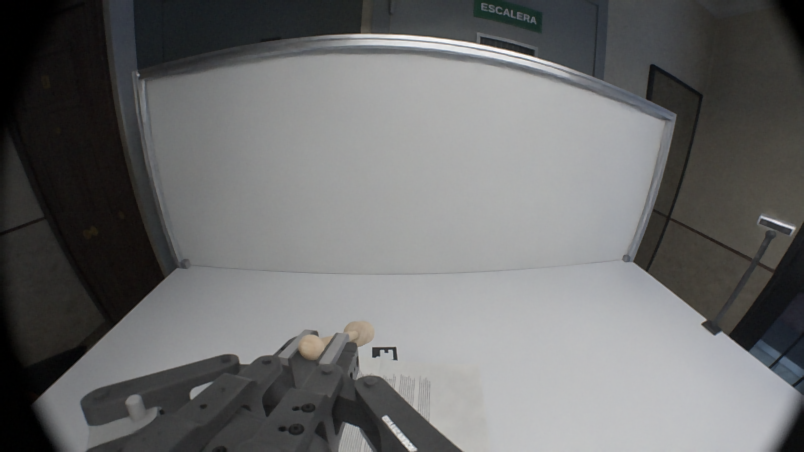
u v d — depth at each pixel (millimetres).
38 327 615
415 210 710
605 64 854
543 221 775
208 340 441
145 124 465
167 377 56
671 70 873
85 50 482
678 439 247
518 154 674
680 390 335
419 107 597
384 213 703
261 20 735
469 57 553
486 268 822
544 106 621
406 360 492
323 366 86
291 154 604
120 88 615
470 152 659
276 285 675
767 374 292
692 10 718
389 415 63
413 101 589
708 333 464
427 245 760
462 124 626
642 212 825
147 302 486
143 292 1017
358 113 586
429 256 776
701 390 318
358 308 632
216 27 701
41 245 682
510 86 592
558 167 703
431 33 748
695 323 512
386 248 749
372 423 73
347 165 637
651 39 799
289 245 709
